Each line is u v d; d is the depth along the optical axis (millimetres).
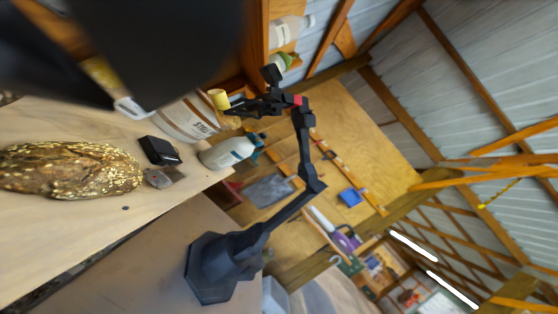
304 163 407
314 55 1249
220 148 498
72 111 235
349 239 1449
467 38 1267
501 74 1273
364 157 1677
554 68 1093
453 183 1493
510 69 1232
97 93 53
